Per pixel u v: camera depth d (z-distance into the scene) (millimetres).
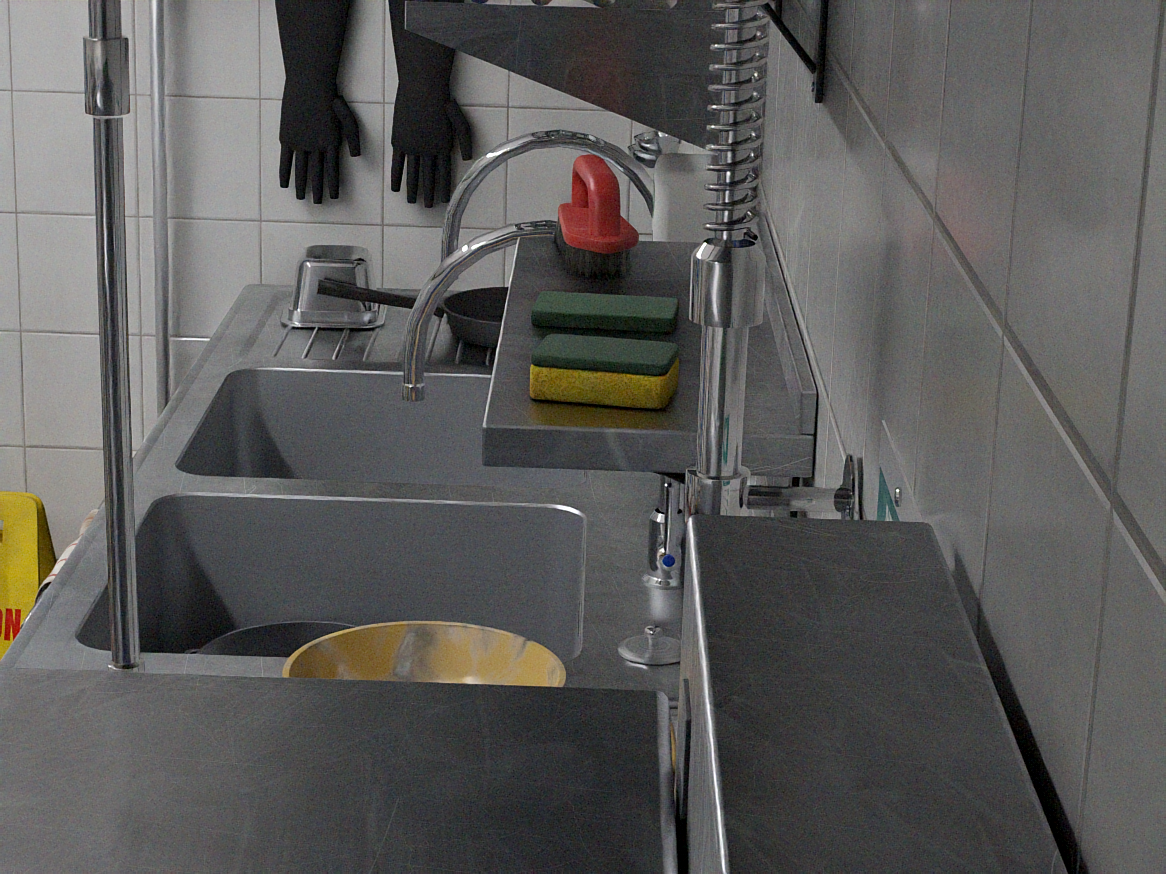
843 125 1479
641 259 2082
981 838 700
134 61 3869
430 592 2927
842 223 1464
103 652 2403
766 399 1665
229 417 3417
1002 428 869
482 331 3607
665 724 962
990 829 705
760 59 1249
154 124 3837
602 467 1593
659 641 2457
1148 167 652
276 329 3693
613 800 891
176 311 3987
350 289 3640
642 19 2184
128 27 3853
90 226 3948
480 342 3622
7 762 906
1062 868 684
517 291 1952
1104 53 714
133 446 4056
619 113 2209
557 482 3491
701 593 889
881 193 1267
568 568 2906
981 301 926
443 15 2186
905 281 1156
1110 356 691
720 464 1306
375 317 3735
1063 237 767
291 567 2921
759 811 712
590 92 2204
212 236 3950
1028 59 842
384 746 930
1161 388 628
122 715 951
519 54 2195
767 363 1758
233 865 831
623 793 897
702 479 1306
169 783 892
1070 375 748
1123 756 657
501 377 1698
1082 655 716
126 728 939
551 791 896
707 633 850
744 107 1249
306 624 2921
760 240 2031
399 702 972
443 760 920
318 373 3454
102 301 1291
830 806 717
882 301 1246
